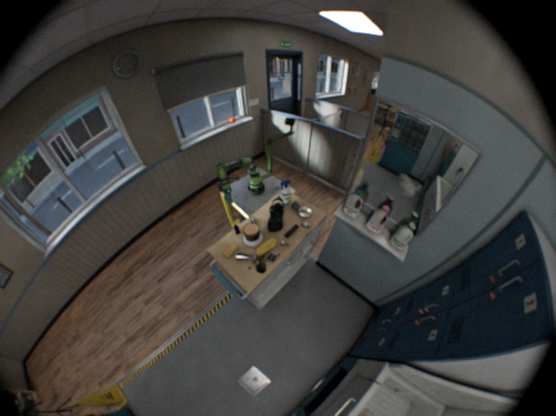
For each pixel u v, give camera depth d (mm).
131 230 2214
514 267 190
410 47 269
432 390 396
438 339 453
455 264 638
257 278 1029
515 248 207
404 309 983
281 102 3068
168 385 1208
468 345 261
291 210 1334
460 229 542
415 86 377
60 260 1358
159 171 2101
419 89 372
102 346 1360
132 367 1272
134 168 1883
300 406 1031
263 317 1682
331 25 1437
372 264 1265
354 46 2909
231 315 1707
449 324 443
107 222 1827
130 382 1150
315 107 3290
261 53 1886
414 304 890
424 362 444
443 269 727
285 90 2930
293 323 1622
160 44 1001
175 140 2014
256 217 1313
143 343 1473
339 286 1813
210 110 2134
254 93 2380
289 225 1250
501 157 220
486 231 405
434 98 348
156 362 1355
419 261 870
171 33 969
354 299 1702
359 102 5333
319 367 1321
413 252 881
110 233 1936
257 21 1393
